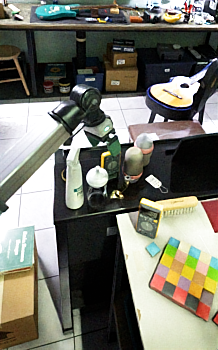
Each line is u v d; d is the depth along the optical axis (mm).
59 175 1109
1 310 1306
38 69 3543
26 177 745
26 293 1370
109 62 3348
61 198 1028
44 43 3386
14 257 1460
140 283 819
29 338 1424
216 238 955
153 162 1218
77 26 2756
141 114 3057
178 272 836
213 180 1174
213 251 918
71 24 2757
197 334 738
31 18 2755
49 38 3369
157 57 3375
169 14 3330
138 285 814
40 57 3466
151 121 2537
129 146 1502
